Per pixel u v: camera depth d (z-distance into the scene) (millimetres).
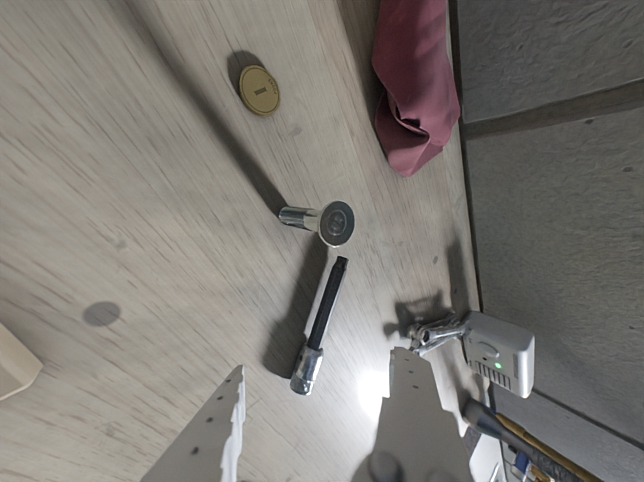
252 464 168
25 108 84
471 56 211
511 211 261
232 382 90
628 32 158
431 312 285
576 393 354
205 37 108
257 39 121
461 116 245
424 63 154
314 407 195
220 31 111
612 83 172
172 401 129
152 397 123
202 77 110
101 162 96
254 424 163
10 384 85
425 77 155
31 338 95
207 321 131
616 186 198
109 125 95
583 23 166
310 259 165
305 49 136
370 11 157
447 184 253
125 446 120
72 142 91
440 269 278
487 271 331
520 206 252
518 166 233
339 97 155
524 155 224
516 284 311
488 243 304
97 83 92
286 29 128
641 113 171
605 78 172
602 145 190
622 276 231
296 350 173
